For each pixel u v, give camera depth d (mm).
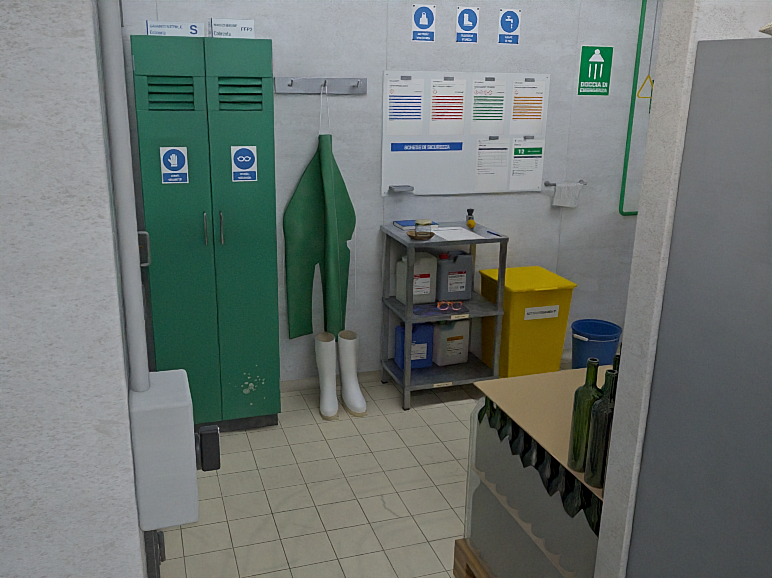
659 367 1488
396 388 4175
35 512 697
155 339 3341
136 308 715
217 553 2726
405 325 3782
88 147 622
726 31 1340
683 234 1394
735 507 1319
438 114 3960
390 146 3925
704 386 1371
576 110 4236
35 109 602
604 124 4321
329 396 3833
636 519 1598
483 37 3935
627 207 4538
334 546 2779
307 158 3815
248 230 3337
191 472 742
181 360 3408
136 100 3035
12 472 679
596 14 4107
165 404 715
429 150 4001
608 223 4526
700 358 1375
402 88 3856
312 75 3704
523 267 4314
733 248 1278
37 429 676
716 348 1334
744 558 1308
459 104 3982
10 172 609
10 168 608
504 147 4139
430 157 4015
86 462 699
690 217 1372
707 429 1371
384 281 4060
